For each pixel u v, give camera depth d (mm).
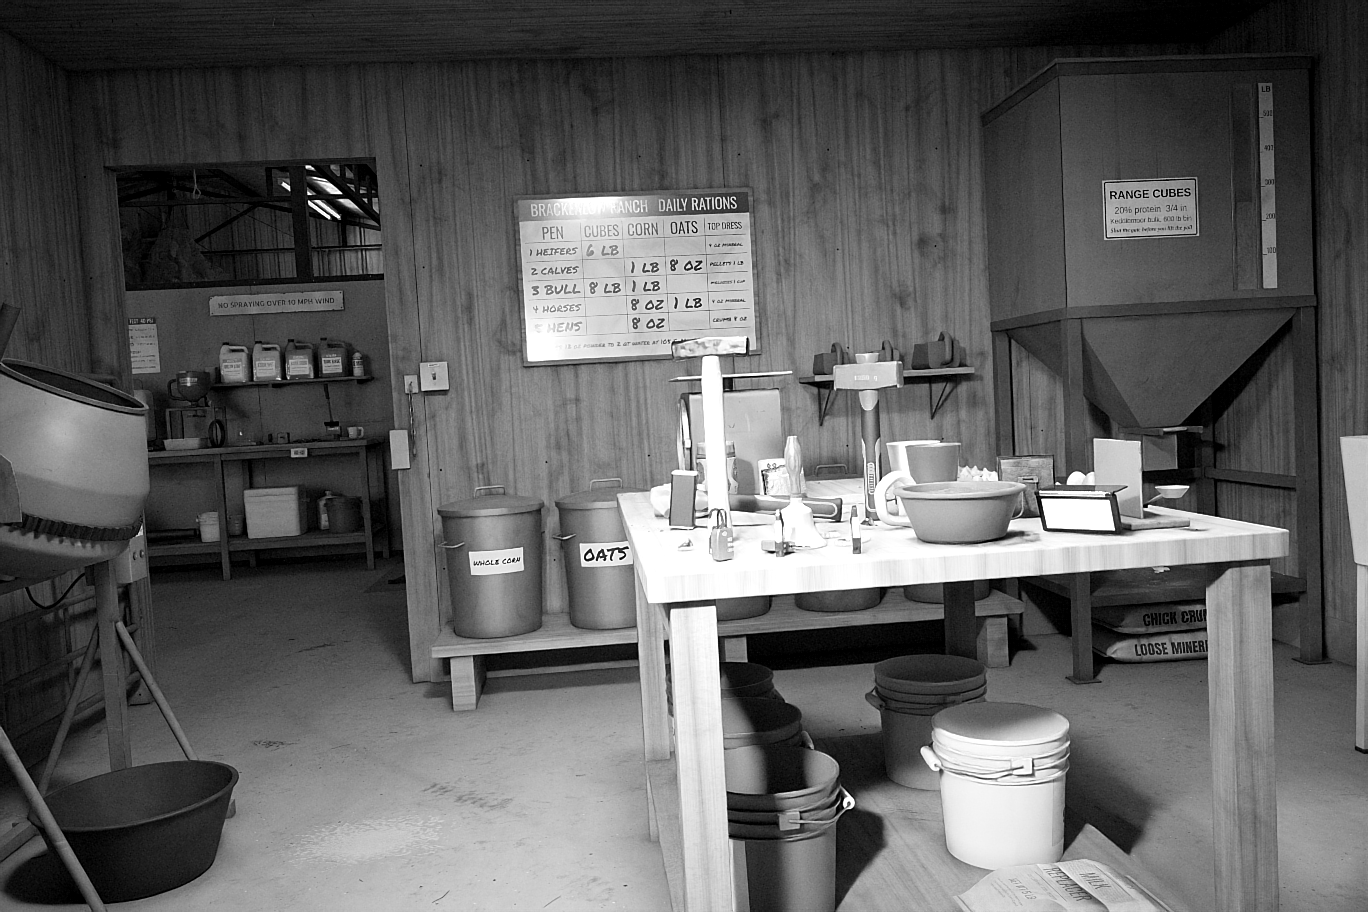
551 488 4235
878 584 1402
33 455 2300
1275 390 4074
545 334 4183
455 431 4188
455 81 4122
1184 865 2309
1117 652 3917
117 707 2850
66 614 3575
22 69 3659
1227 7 3991
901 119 4296
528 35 3873
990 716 2092
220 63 3990
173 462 7234
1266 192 3698
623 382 4242
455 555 3857
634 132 4197
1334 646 3831
